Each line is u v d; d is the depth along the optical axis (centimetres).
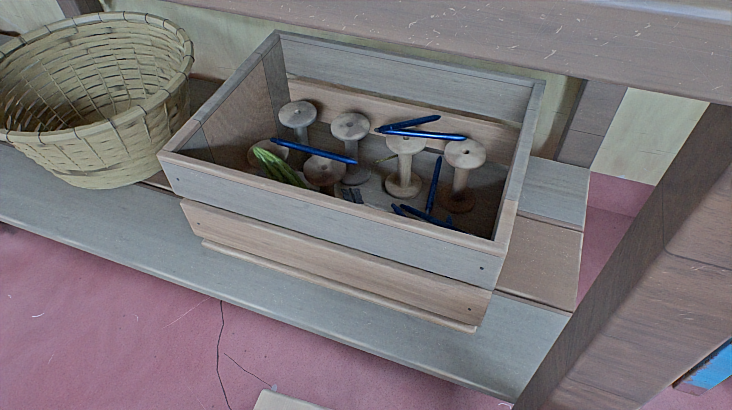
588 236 99.8
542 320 66.2
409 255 56.2
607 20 15.5
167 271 72.7
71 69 92.3
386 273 61.0
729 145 20.3
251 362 83.8
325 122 89.7
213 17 104.8
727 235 22.2
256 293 69.9
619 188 98.8
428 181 82.0
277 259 69.1
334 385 80.9
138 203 81.7
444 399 79.0
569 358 37.4
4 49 83.1
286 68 83.4
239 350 85.3
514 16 16.5
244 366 83.4
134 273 96.3
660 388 33.5
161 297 92.6
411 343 64.4
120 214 80.2
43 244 101.5
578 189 81.7
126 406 79.4
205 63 116.1
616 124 88.6
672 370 31.5
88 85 95.2
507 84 70.1
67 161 75.4
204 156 67.6
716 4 14.4
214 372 82.8
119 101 100.3
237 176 57.5
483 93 72.7
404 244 54.9
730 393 78.7
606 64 16.5
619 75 16.6
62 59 90.7
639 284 26.8
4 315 90.8
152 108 72.9
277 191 56.4
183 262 73.7
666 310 27.4
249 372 82.7
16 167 88.1
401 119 82.4
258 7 20.0
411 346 64.2
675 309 27.1
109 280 95.3
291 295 69.6
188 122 64.3
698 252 23.5
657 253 25.1
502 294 68.9
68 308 91.5
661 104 82.8
